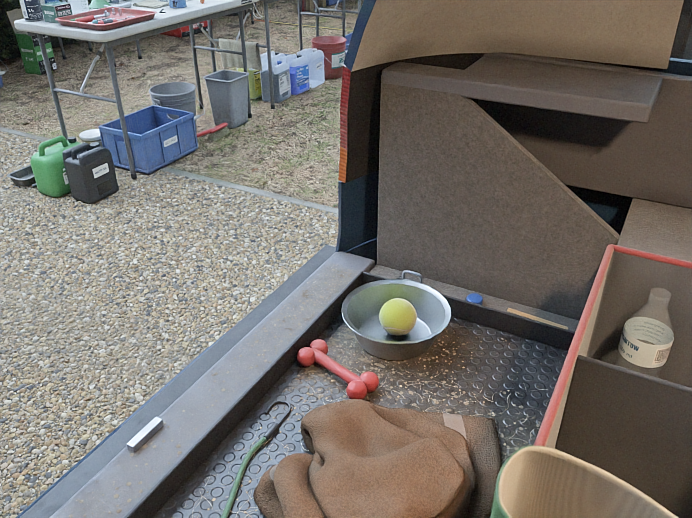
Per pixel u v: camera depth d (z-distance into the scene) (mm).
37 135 3771
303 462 823
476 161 1109
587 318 754
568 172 1217
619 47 1083
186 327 2158
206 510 811
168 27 3117
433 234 1225
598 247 1074
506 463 409
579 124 1164
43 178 2986
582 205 1057
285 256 2556
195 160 3421
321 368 1043
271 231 2738
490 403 971
